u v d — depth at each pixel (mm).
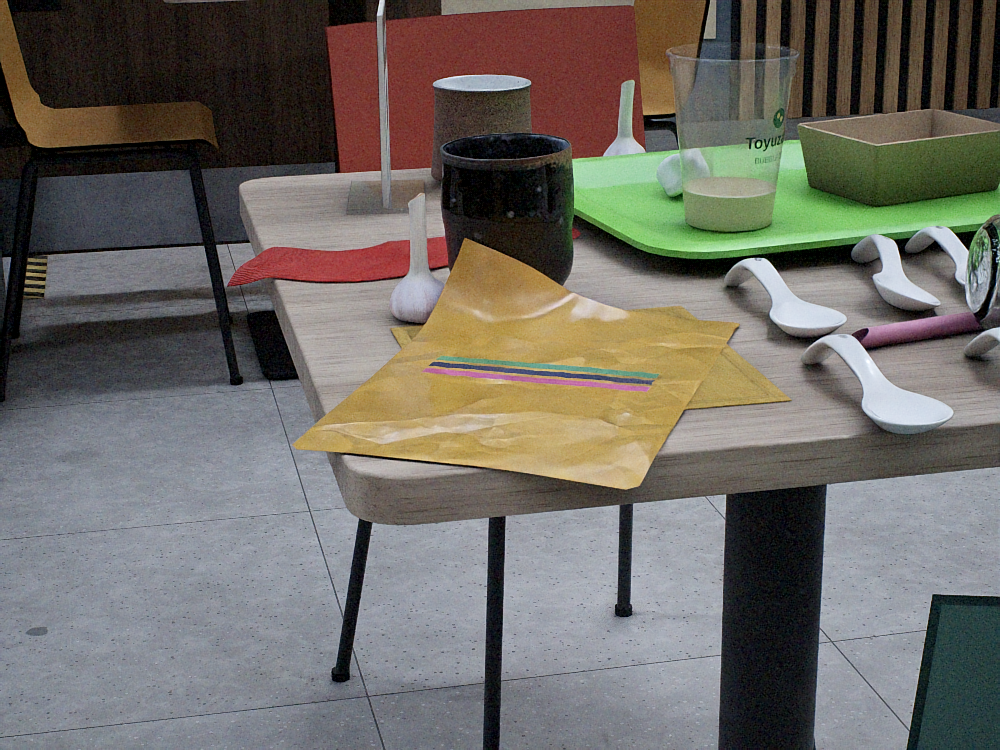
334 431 902
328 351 1034
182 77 3777
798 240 1185
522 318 1074
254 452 2970
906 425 870
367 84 1984
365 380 983
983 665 580
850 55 5189
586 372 983
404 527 2663
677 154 1370
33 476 2877
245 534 2645
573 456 865
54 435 3059
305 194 1430
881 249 1144
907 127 1450
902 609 2377
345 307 1120
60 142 3200
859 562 2522
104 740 2075
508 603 2412
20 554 2584
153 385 3308
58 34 3703
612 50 2103
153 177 3830
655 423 905
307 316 1102
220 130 3826
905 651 2262
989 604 578
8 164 3766
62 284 3990
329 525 2674
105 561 2558
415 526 2666
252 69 3799
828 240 1191
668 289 1150
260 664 2253
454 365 999
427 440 888
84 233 3839
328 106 3853
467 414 922
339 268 1201
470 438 890
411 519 854
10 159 3764
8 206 3792
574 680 2203
